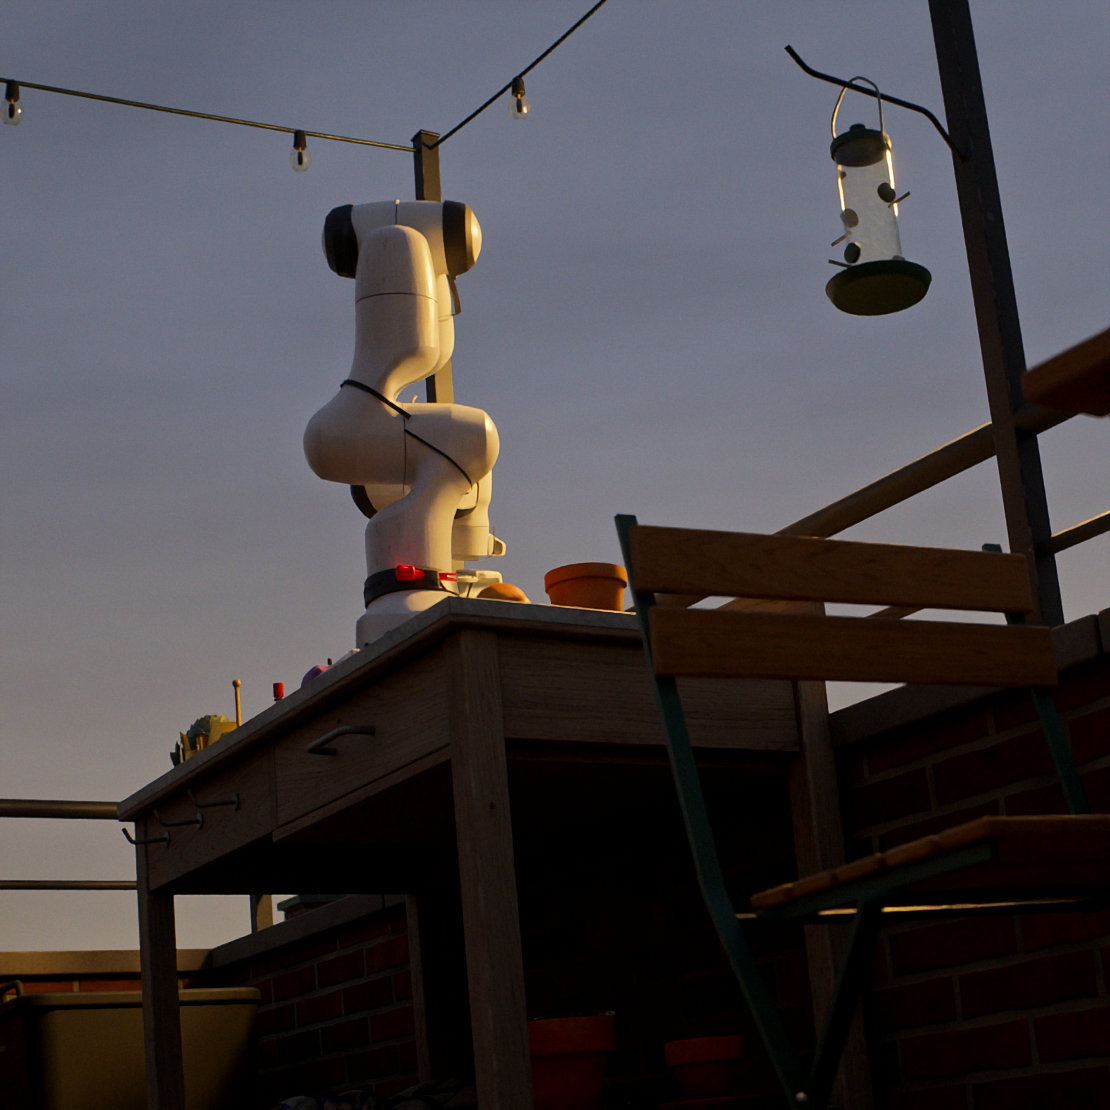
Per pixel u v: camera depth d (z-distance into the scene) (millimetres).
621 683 2097
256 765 2421
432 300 2427
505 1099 1872
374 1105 2497
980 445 2339
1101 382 1135
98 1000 3111
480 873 1917
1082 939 1952
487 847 1928
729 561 1591
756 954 2398
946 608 1705
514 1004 1904
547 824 2454
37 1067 3046
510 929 1922
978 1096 2064
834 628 1604
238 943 3740
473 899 1922
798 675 1574
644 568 1547
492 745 1961
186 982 3839
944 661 1656
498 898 1922
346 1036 3369
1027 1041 2008
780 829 2370
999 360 2315
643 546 1551
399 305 2390
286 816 2331
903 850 1248
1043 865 1355
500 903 1922
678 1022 2530
